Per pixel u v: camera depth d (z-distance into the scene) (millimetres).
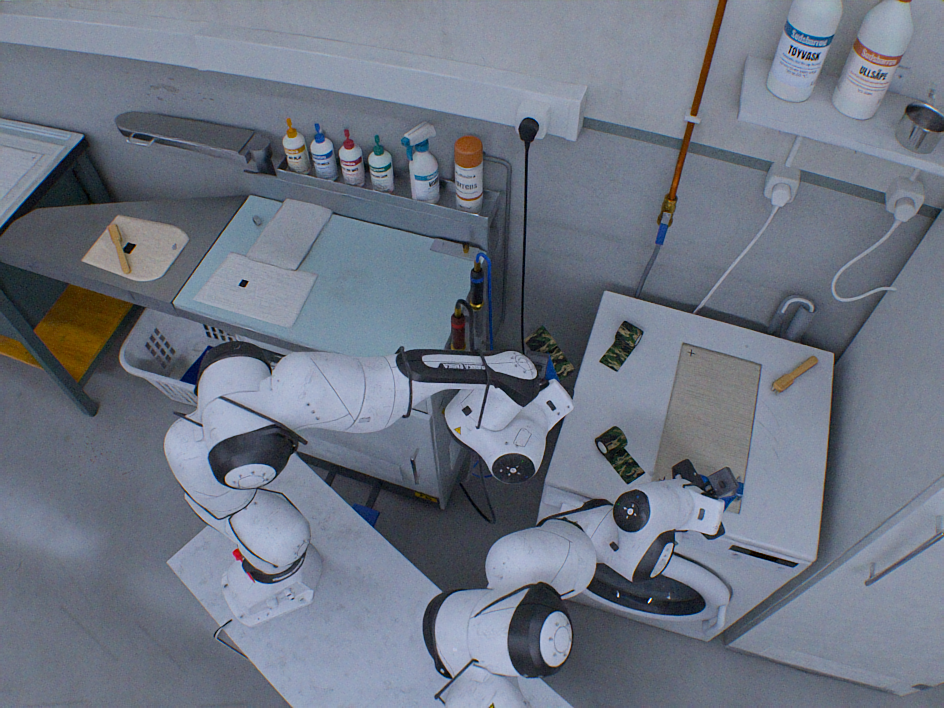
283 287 1718
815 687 2013
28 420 2565
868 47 1039
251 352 996
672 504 1169
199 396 980
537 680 1381
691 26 1257
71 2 1697
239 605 1435
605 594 1912
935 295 1251
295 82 1619
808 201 1477
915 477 1141
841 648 1754
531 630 839
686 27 1263
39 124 2189
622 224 1729
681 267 1777
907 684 1838
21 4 1741
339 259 1766
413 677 1387
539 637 837
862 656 1757
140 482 2425
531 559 945
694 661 2075
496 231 1833
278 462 934
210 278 1738
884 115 1154
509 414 1135
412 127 1702
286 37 1569
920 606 1401
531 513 2357
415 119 1678
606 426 1577
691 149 1482
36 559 2260
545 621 851
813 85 1144
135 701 2012
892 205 1352
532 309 2128
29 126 2150
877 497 1280
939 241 1287
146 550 2286
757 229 1592
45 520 2340
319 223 1822
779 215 1537
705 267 1747
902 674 1781
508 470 1137
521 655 836
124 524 2337
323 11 1501
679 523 1212
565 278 1965
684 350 1683
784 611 1661
